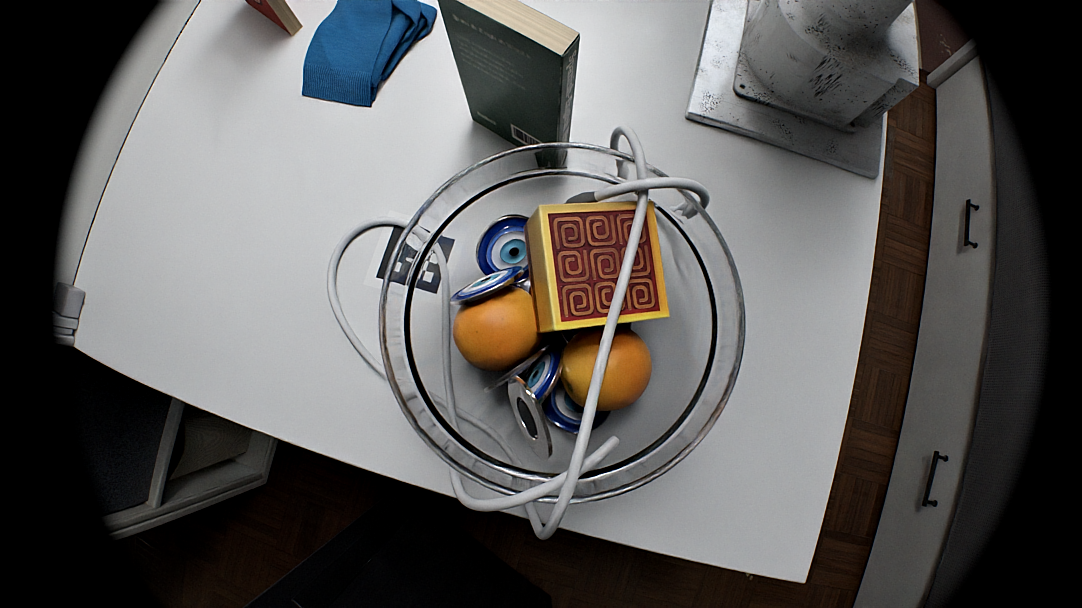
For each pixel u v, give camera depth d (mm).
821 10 305
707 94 389
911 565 880
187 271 370
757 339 369
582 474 257
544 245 265
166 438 686
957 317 983
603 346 264
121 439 591
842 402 363
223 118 391
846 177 392
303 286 370
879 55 316
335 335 364
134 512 624
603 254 276
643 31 409
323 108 393
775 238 382
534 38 240
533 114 318
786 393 363
